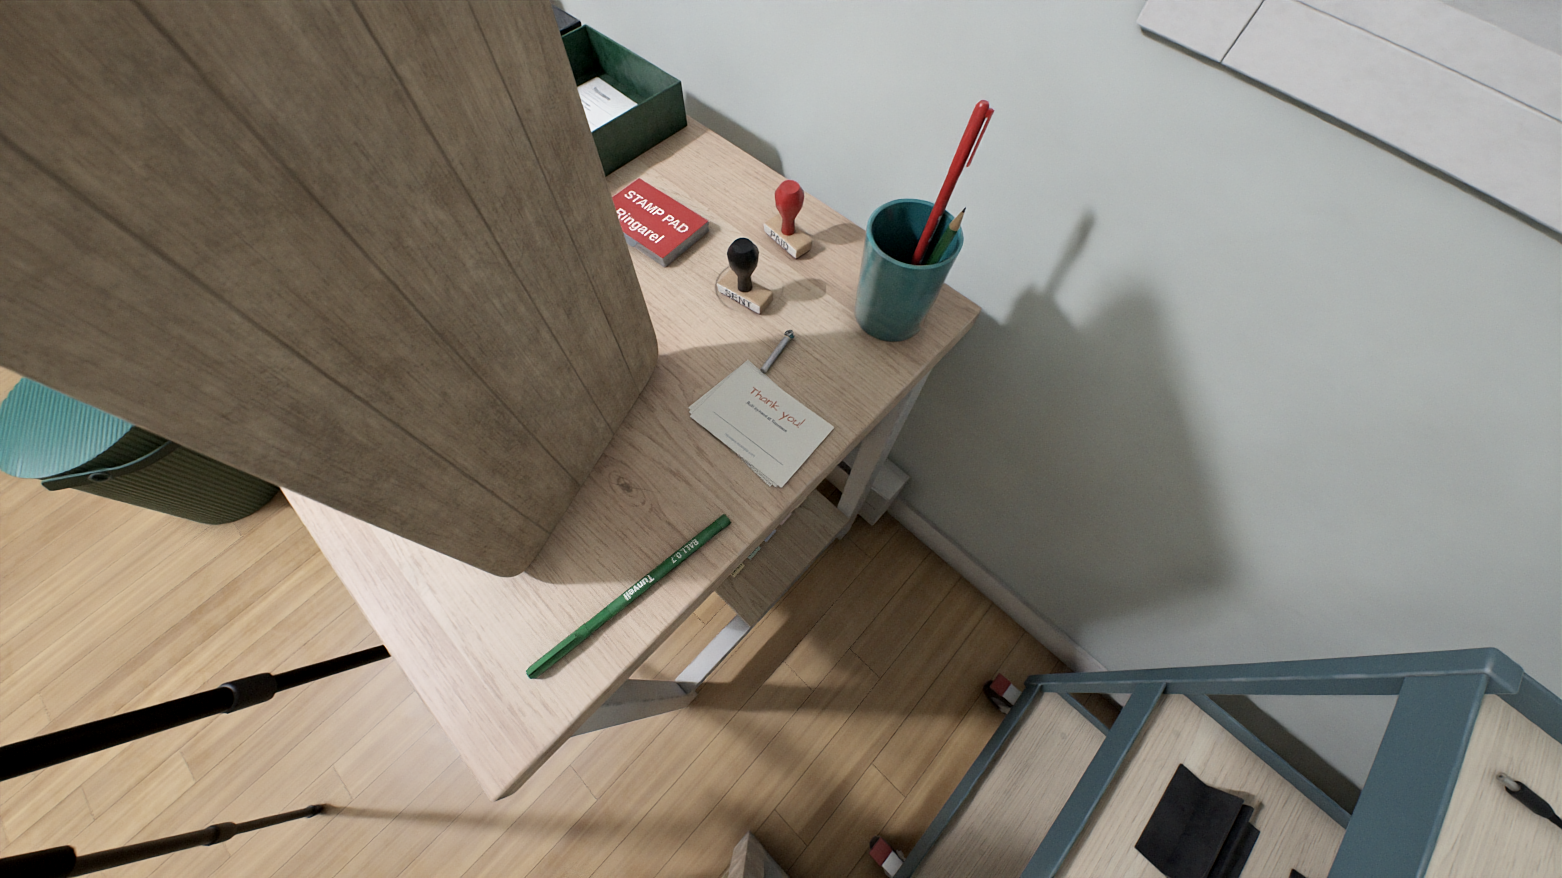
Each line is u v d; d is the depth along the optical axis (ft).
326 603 3.567
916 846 2.607
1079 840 1.774
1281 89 0.968
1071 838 1.706
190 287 0.465
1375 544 1.445
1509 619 1.301
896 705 3.314
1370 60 0.859
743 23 1.817
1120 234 1.402
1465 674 1.030
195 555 3.702
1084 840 1.773
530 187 0.798
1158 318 1.482
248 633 3.481
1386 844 0.938
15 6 0.316
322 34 0.481
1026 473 2.411
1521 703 1.032
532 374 0.978
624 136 1.757
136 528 3.785
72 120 0.360
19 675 3.352
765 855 2.870
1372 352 1.161
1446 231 0.945
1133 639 2.688
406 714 3.285
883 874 2.948
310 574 3.650
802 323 1.546
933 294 1.344
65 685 3.331
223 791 3.095
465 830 3.030
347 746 3.206
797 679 3.378
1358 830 0.998
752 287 1.540
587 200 0.931
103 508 3.850
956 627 3.510
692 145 1.879
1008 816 2.625
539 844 3.005
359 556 1.258
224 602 3.565
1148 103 1.160
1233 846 1.653
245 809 3.058
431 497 0.855
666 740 3.232
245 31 0.430
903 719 3.281
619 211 1.678
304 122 0.497
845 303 1.577
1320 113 0.968
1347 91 0.905
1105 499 2.146
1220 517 1.785
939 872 2.529
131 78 0.379
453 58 0.608
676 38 2.104
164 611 3.537
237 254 0.489
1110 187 1.340
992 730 3.253
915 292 1.306
